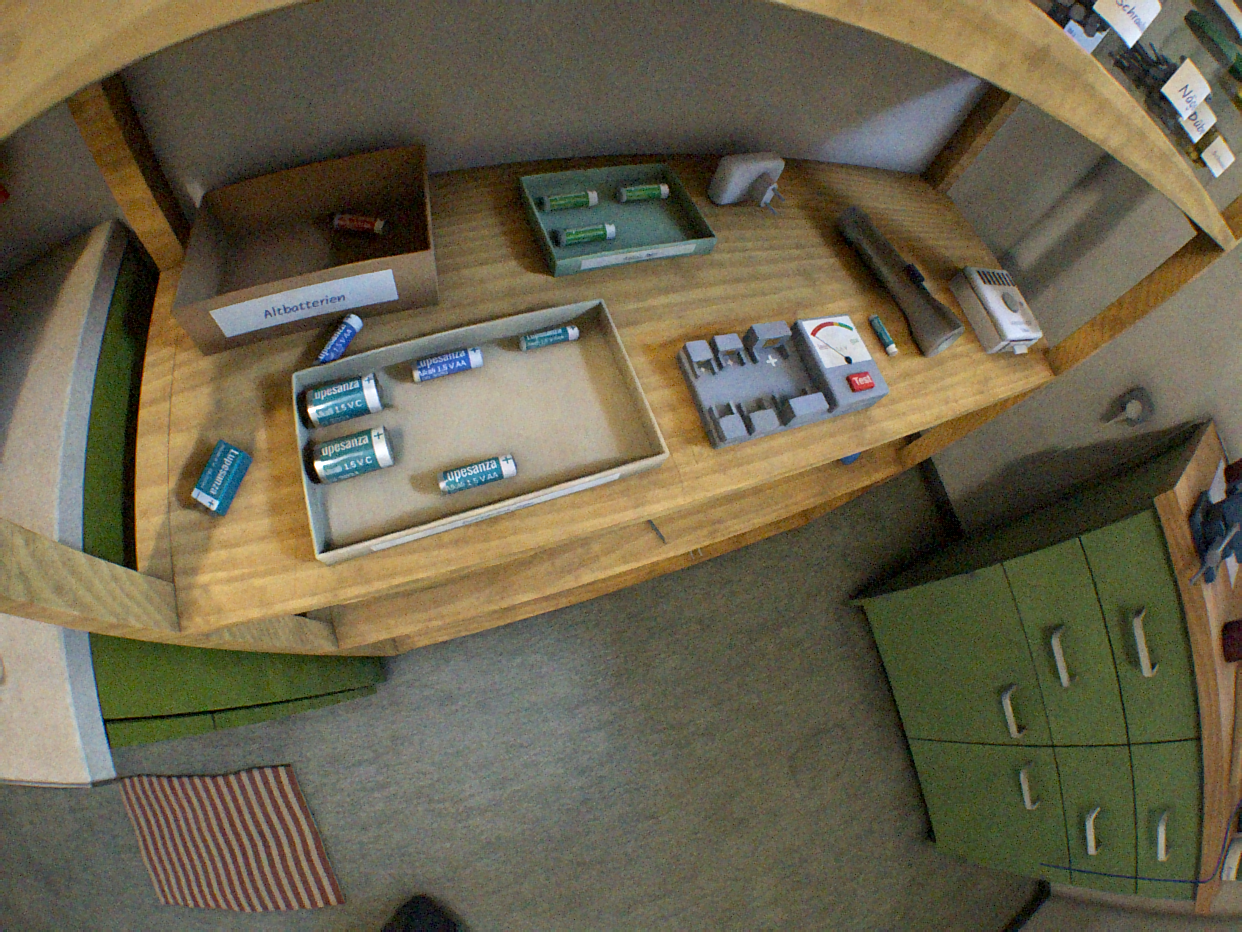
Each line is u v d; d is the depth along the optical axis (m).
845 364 0.387
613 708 1.006
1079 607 0.581
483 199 0.415
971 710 0.818
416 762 0.874
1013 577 0.709
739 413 0.368
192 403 0.292
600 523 0.329
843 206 0.528
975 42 0.054
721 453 0.367
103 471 0.248
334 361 0.307
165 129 0.238
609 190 0.445
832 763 1.039
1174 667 0.404
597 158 0.466
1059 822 0.574
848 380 0.379
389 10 0.254
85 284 0.240
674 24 0.343
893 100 0.476
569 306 0.361
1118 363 0.764
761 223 0.477
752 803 0.972
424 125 0.365
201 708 0.295
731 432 0.352
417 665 0.953
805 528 1.259
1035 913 0.849
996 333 0.473
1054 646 0.598
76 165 0.202
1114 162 0.621
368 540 0.272
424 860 0.789
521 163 0.443
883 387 0.388
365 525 0.292
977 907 0.904
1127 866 0.395
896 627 1.020
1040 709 0.653
